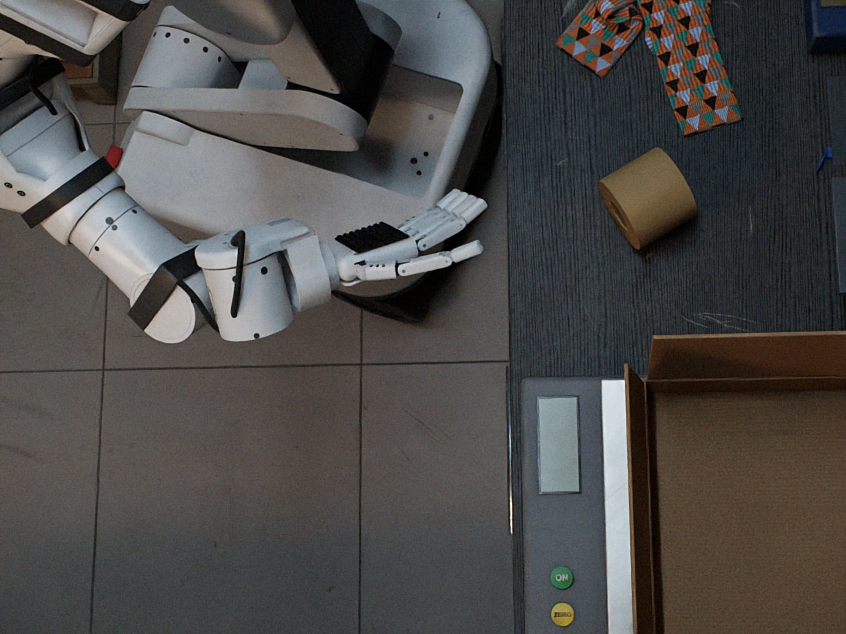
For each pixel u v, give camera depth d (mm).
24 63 1282
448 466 2414
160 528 2447
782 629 1344
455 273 2486
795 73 1562
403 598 2374
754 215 1533
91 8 1163
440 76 2164
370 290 2210
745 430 1388
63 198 1330
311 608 2388
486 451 2412
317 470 2438
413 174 2303
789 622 1345
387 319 2482
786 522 1365
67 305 2554
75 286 2561
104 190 1346
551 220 1557
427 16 2187
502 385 2434
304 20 1675
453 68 2164
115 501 2466
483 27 2182
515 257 1553
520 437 1510
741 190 1541
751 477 1378
